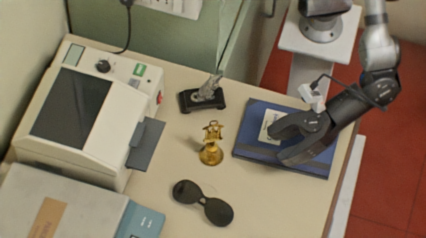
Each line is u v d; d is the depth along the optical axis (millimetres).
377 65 1978
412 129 3188
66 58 2168
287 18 2441
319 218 2113
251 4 2475
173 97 2256
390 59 1975
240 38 2456
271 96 2264
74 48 2182
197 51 2306
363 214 3031
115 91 2076
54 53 2360
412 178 3098
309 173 2152
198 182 2148
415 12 3231
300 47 2398
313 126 2018
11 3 2004
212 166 2167
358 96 2011
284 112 2224
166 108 2240
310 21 2394
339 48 2399
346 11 2368
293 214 2116
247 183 2150
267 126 2205
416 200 3060
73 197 2044
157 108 2219
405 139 3168
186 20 2219
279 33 3364
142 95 2097
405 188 3080
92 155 2002
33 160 2087
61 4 2308
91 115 2172
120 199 2045
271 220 2107
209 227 2095
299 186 2150
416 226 3015
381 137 3170
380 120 3201
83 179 2088
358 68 3301
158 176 2153
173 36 2286
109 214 2027
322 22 2367
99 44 2324
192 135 2207
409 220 3025
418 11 3223
